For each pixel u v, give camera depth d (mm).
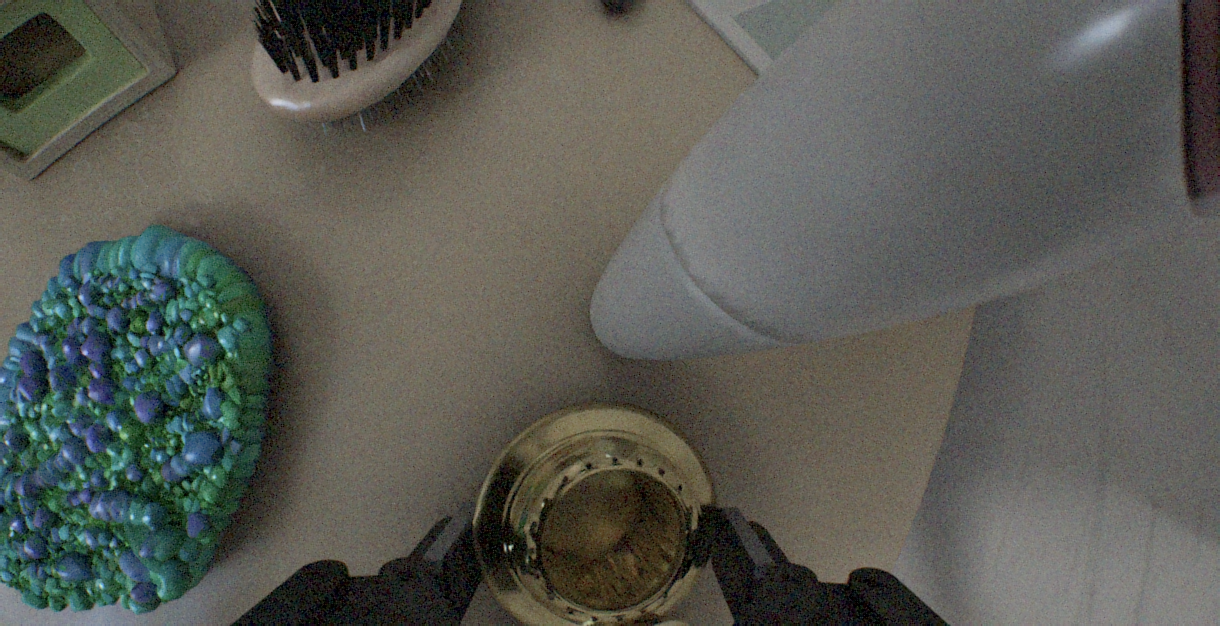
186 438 88
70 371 81
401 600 72
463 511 117
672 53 190
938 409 201
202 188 120
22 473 70
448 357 138
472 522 111
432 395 135
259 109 131
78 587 69
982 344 251
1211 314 116
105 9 79
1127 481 124
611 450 109
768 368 173
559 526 138
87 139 105
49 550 68
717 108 191
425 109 150
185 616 94
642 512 144
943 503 211
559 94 168
